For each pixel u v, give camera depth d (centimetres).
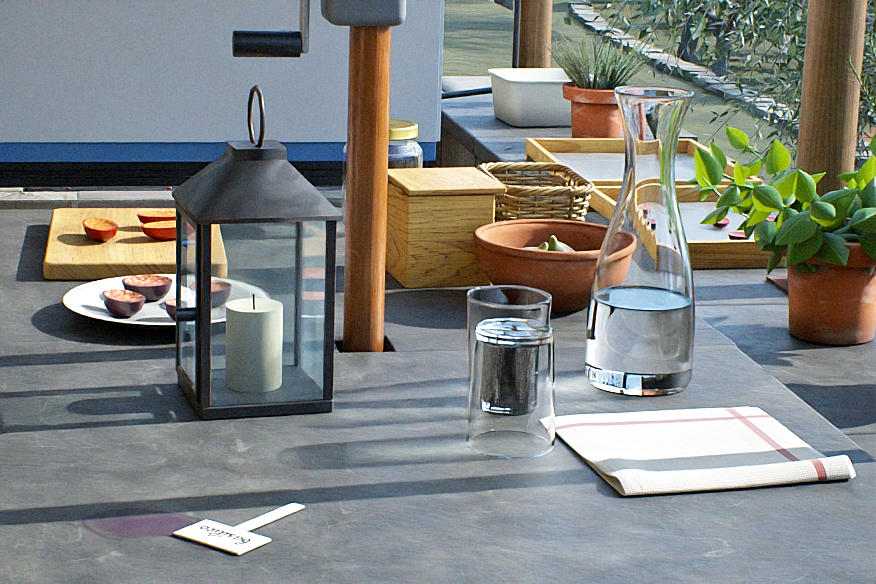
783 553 143.4
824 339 278.4
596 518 149.3
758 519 150.2
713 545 144.5
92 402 173.9
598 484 156.8
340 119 284.5
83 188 475.5
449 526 146.7
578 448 164.6
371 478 156.6
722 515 150.8
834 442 169.2
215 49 278.9
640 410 176.6
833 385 259.2
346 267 193.0
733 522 149.4
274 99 282.1
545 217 243.1
